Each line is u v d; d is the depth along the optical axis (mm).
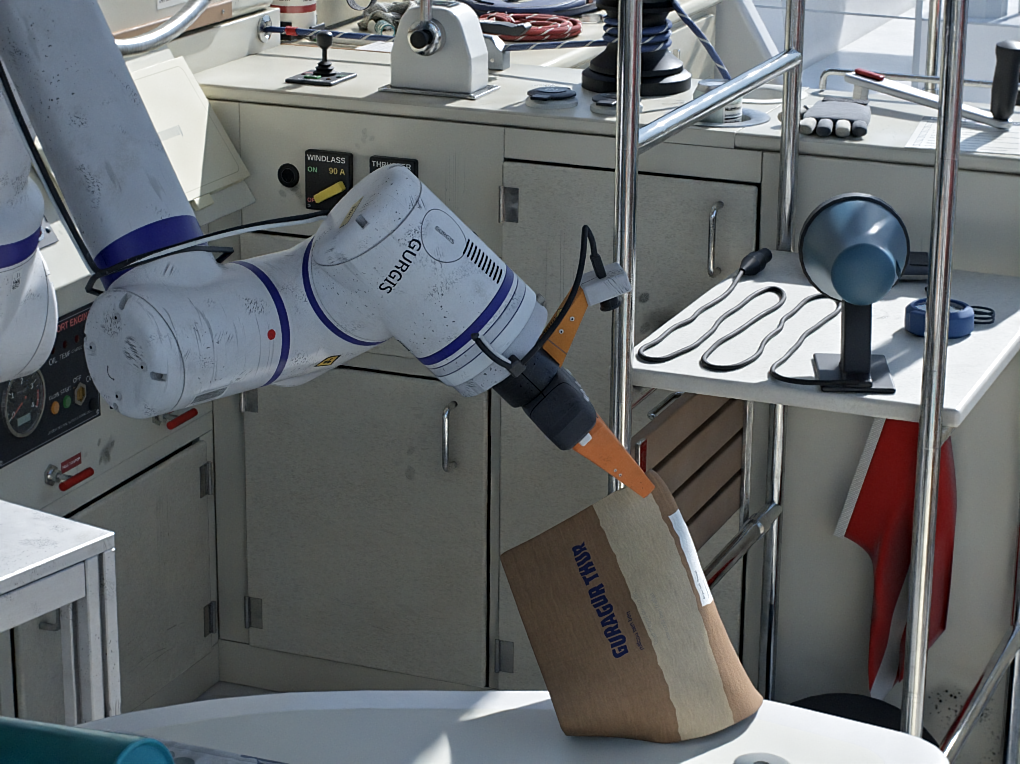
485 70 3573
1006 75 3323
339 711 2073
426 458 3626
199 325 1894
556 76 3698
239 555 3811
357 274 1907
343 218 1922
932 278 2609
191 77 3582
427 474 3632
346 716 2064
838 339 2911
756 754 1894
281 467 3723
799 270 3206
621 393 2766
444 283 1911
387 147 3530
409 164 3506
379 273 1902
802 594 3475
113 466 3510
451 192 3511
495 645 3660
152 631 3642
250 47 3854
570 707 1997
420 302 1913
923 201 3258
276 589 3786
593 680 2000
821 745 2021
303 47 3911
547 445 3546
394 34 4340
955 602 3392
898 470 3323
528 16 4465
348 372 3637
